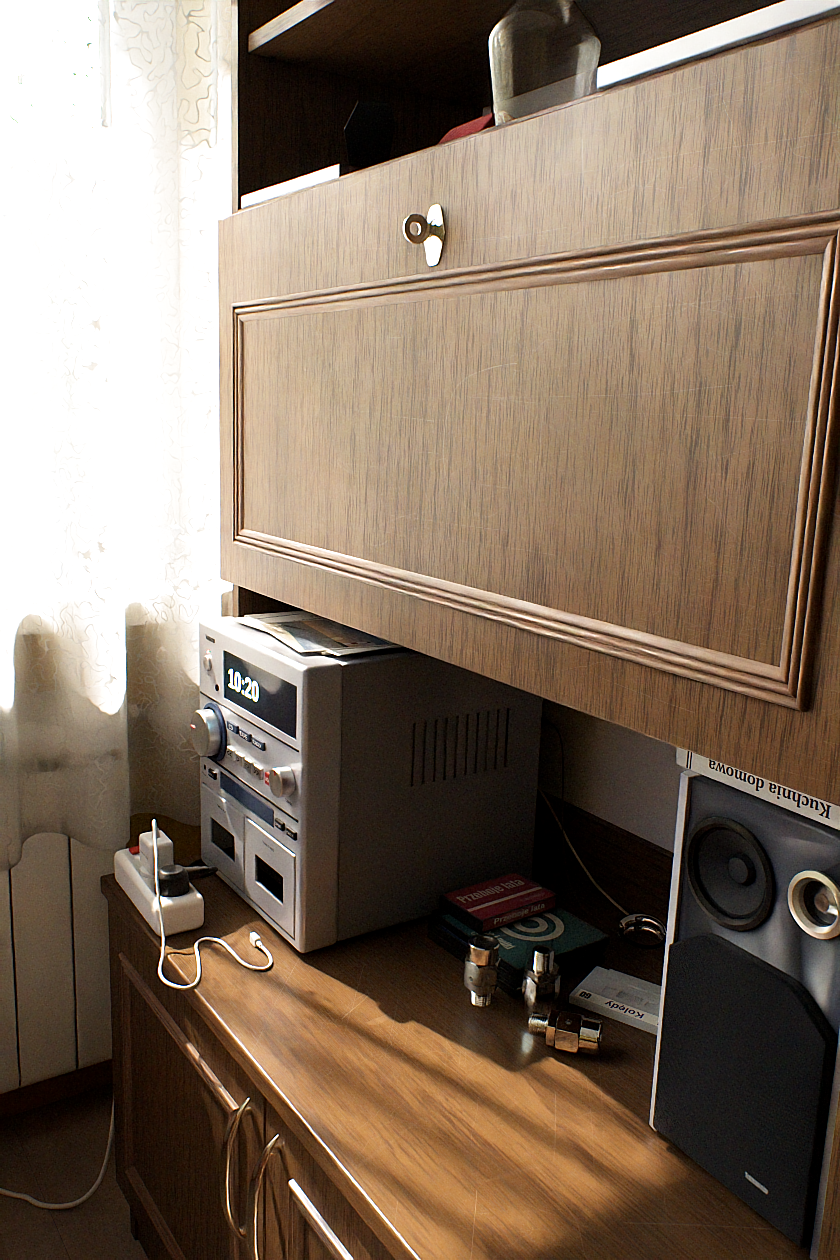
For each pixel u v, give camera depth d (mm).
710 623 636
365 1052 918
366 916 1103
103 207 1597
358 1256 783
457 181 803
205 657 1195
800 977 694
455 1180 768
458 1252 702
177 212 1631
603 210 679
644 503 672
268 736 1081
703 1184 773
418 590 892
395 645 1090
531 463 761
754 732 616
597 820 1243
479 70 1169
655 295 649
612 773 1227
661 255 638
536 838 1336
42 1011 1459
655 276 648
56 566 1381
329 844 1056
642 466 671
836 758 572
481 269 781
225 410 1196
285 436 1078
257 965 1054
